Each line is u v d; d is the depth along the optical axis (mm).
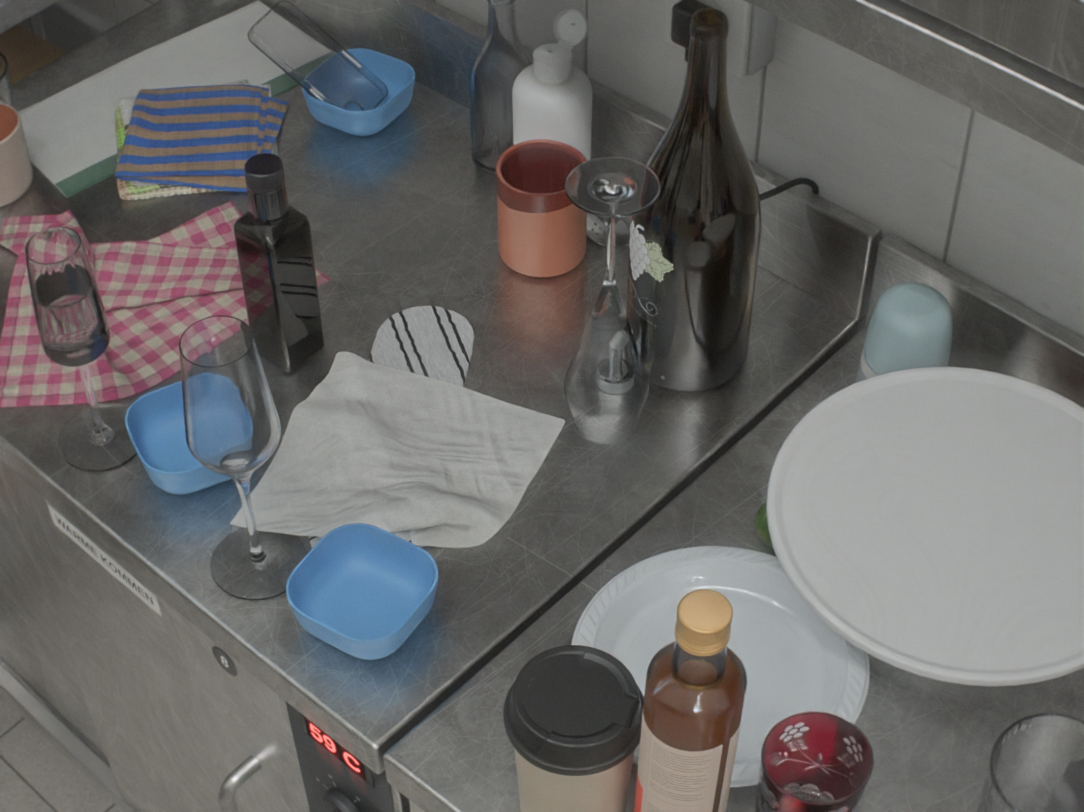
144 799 1941
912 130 1408
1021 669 1154
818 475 1278
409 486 1391
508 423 1470
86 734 2057
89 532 1425
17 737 2294
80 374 1504
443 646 1313
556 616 1333
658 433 1463
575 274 1599
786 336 1543
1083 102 836
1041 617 1185
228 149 1702
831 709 1255
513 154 1567
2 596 1959
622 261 1611
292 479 1423
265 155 1389
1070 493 1264
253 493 1416
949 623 1183
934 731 1256
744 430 1477
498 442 1454
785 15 938
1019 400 1330
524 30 1673
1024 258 1402
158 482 1389
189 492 1400
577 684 1120
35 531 1620
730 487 1422
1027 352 1431
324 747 1367
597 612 1310
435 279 1594
